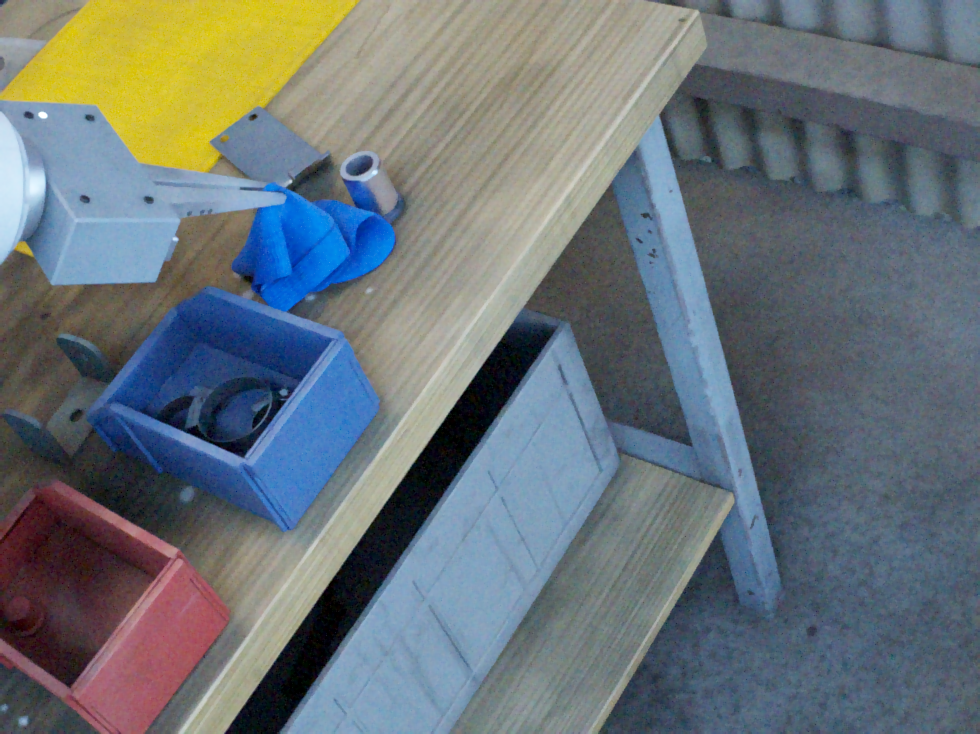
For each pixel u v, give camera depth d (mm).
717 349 1356
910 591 1671
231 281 1038
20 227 797
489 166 1034
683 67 1080
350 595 1541
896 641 1638
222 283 1040
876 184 2021
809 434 1845
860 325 1926
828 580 1712
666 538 1482
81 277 821
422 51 1139
